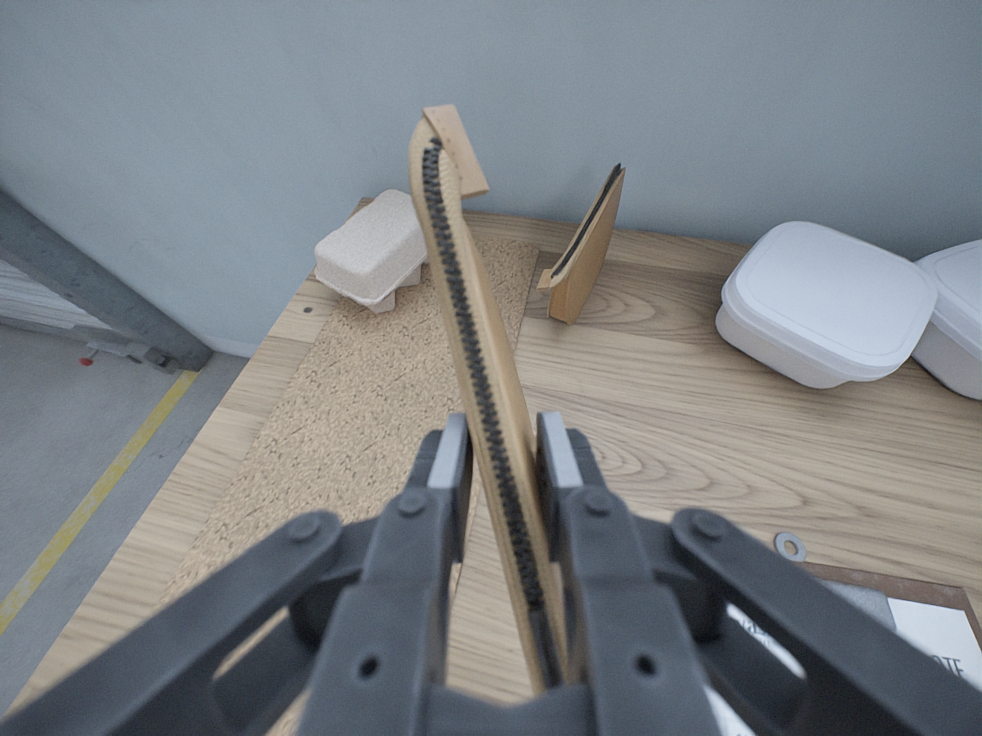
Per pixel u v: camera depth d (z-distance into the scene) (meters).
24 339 1.346
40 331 1.330
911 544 0.276
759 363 0.363
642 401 0.345
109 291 0.961
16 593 0.912
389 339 0.389
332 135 0.473
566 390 0.354
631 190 0.444
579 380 0.359
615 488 0.304
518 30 0.338
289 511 0.299
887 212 0.398
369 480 0.311
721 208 0.437
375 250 0.362
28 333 1.360
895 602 0.253
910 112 0.324
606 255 0.451
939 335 0.331
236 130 0.499
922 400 0.337
